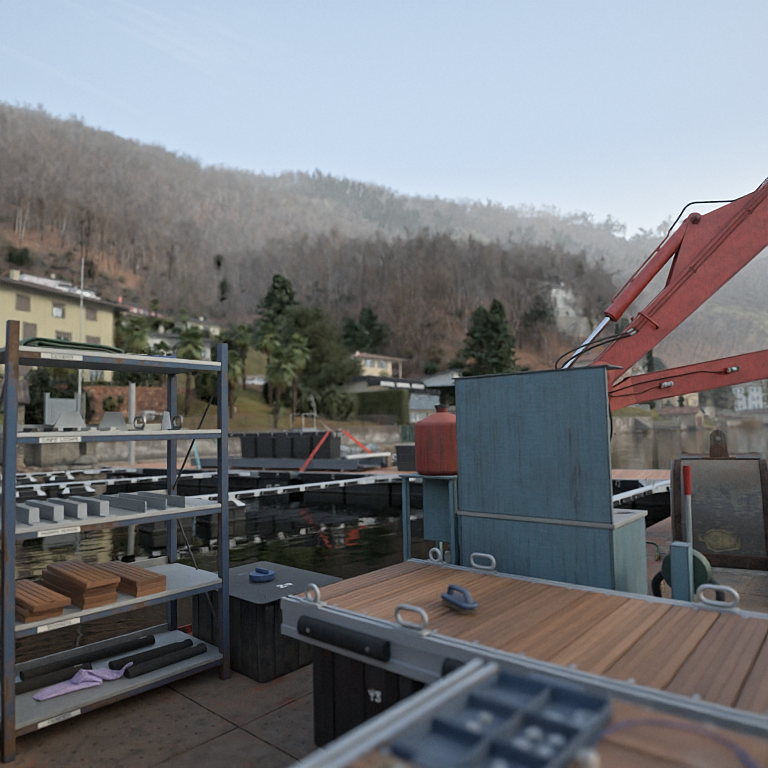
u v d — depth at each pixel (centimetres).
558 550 242.5
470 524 271.8
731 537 464.2
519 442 256.8
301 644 291.6
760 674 135.3
